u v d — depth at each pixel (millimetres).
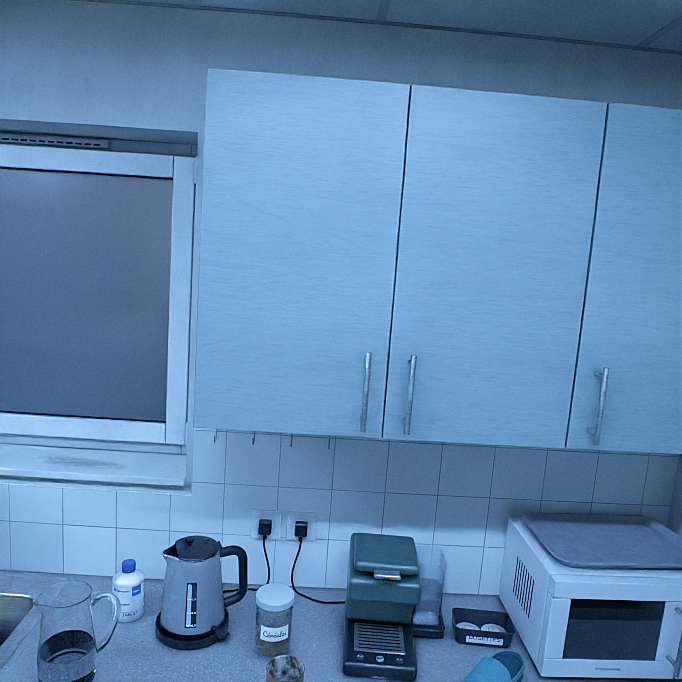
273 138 1122
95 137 1591
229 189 1133
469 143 1135
